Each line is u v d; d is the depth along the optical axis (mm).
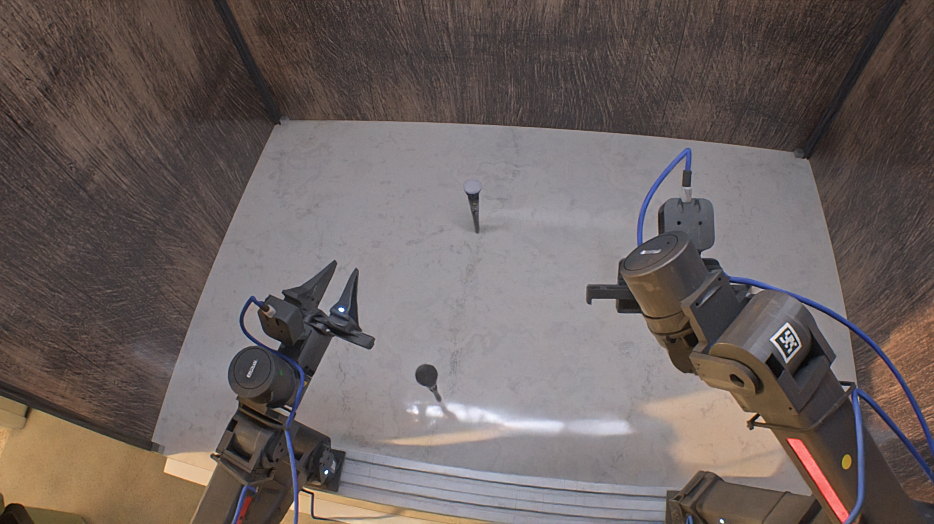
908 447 302
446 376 913
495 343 937
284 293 647
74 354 694
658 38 923
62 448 1615
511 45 1004
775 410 318
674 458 798
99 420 747
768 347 307
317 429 881
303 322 627
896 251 733
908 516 302
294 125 1286
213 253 1083
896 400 686
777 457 772
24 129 568
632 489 745
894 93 738
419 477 787
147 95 817
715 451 794
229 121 1090
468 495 767
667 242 386
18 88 547
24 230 588
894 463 660
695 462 789
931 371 612
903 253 712
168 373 943
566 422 850
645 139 1155
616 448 818
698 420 825
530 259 1020
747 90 982
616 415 847
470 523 779
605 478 795
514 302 975
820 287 922
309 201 1149
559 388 882
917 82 673
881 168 786
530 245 1036
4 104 530
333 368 939
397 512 797
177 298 966
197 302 1035
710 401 839
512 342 935
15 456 1602
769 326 315
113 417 782
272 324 564
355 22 1002
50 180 627
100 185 734
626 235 1028
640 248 409
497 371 909
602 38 950
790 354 306
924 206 661
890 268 748
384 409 891
